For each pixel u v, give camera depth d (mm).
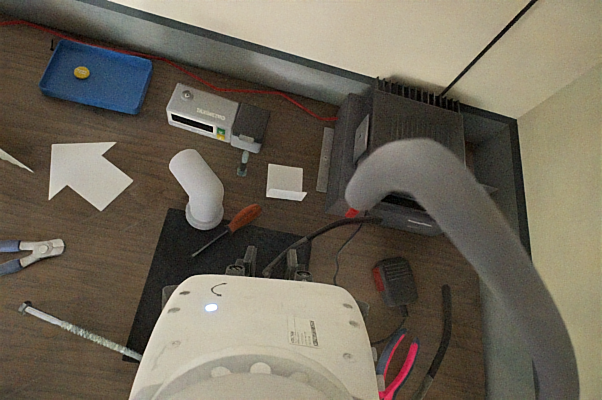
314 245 623
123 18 615
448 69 612
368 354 144
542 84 611
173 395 99
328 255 623
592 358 468
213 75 698
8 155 520
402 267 614
